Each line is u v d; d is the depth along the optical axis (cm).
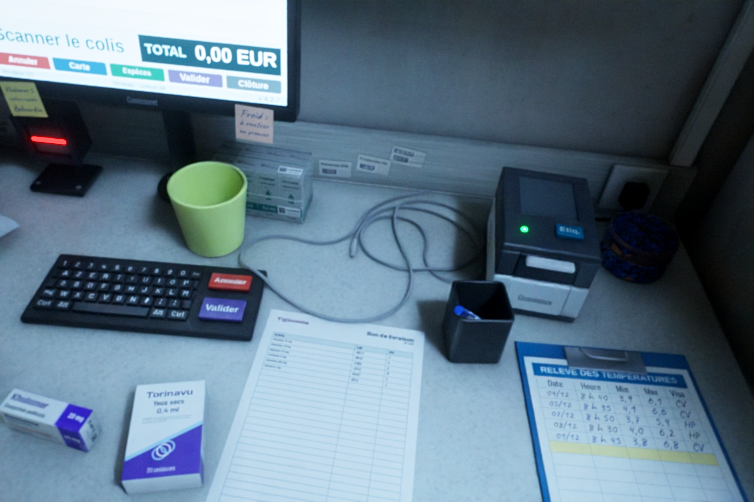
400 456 64.6
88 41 72.8
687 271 89.4
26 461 62.1
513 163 95.3
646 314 82.4
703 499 62.3
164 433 61.9
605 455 65.5
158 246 87.5
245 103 75.4
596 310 82.5
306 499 60.6
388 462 64.0
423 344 76.3
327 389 70.5
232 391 69.7
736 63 80.8
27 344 73.2
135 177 99.8
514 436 67.2
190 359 72.8
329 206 96.7
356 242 90.4
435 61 88.0
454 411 69.2
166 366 71.8
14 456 62.4
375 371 72.8
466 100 91.6
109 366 71.4
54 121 87.0
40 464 61.9
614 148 94.1
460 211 96.7
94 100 77.6
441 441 66.3
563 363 74.7
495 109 92.0
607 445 66.5
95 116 98.7
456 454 65.2
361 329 77.7
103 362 71.8
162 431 62.1
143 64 73.7
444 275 86.1
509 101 90.9
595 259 72.5
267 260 86.5
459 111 93.0
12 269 82.5
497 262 76.0
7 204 92.8
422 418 68.3
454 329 71.1
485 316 77.9
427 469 63.7
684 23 80.3
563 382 72.5
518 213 78.1
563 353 76.0
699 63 83.6
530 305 79.4
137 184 98.4
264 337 75.9
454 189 100.1
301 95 94.4
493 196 100.1
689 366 75.6
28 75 76.4
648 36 82.0
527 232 75.3
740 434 68.9
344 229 92.6
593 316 81.6
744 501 62.5
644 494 62.4
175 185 83.5
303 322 78.0
